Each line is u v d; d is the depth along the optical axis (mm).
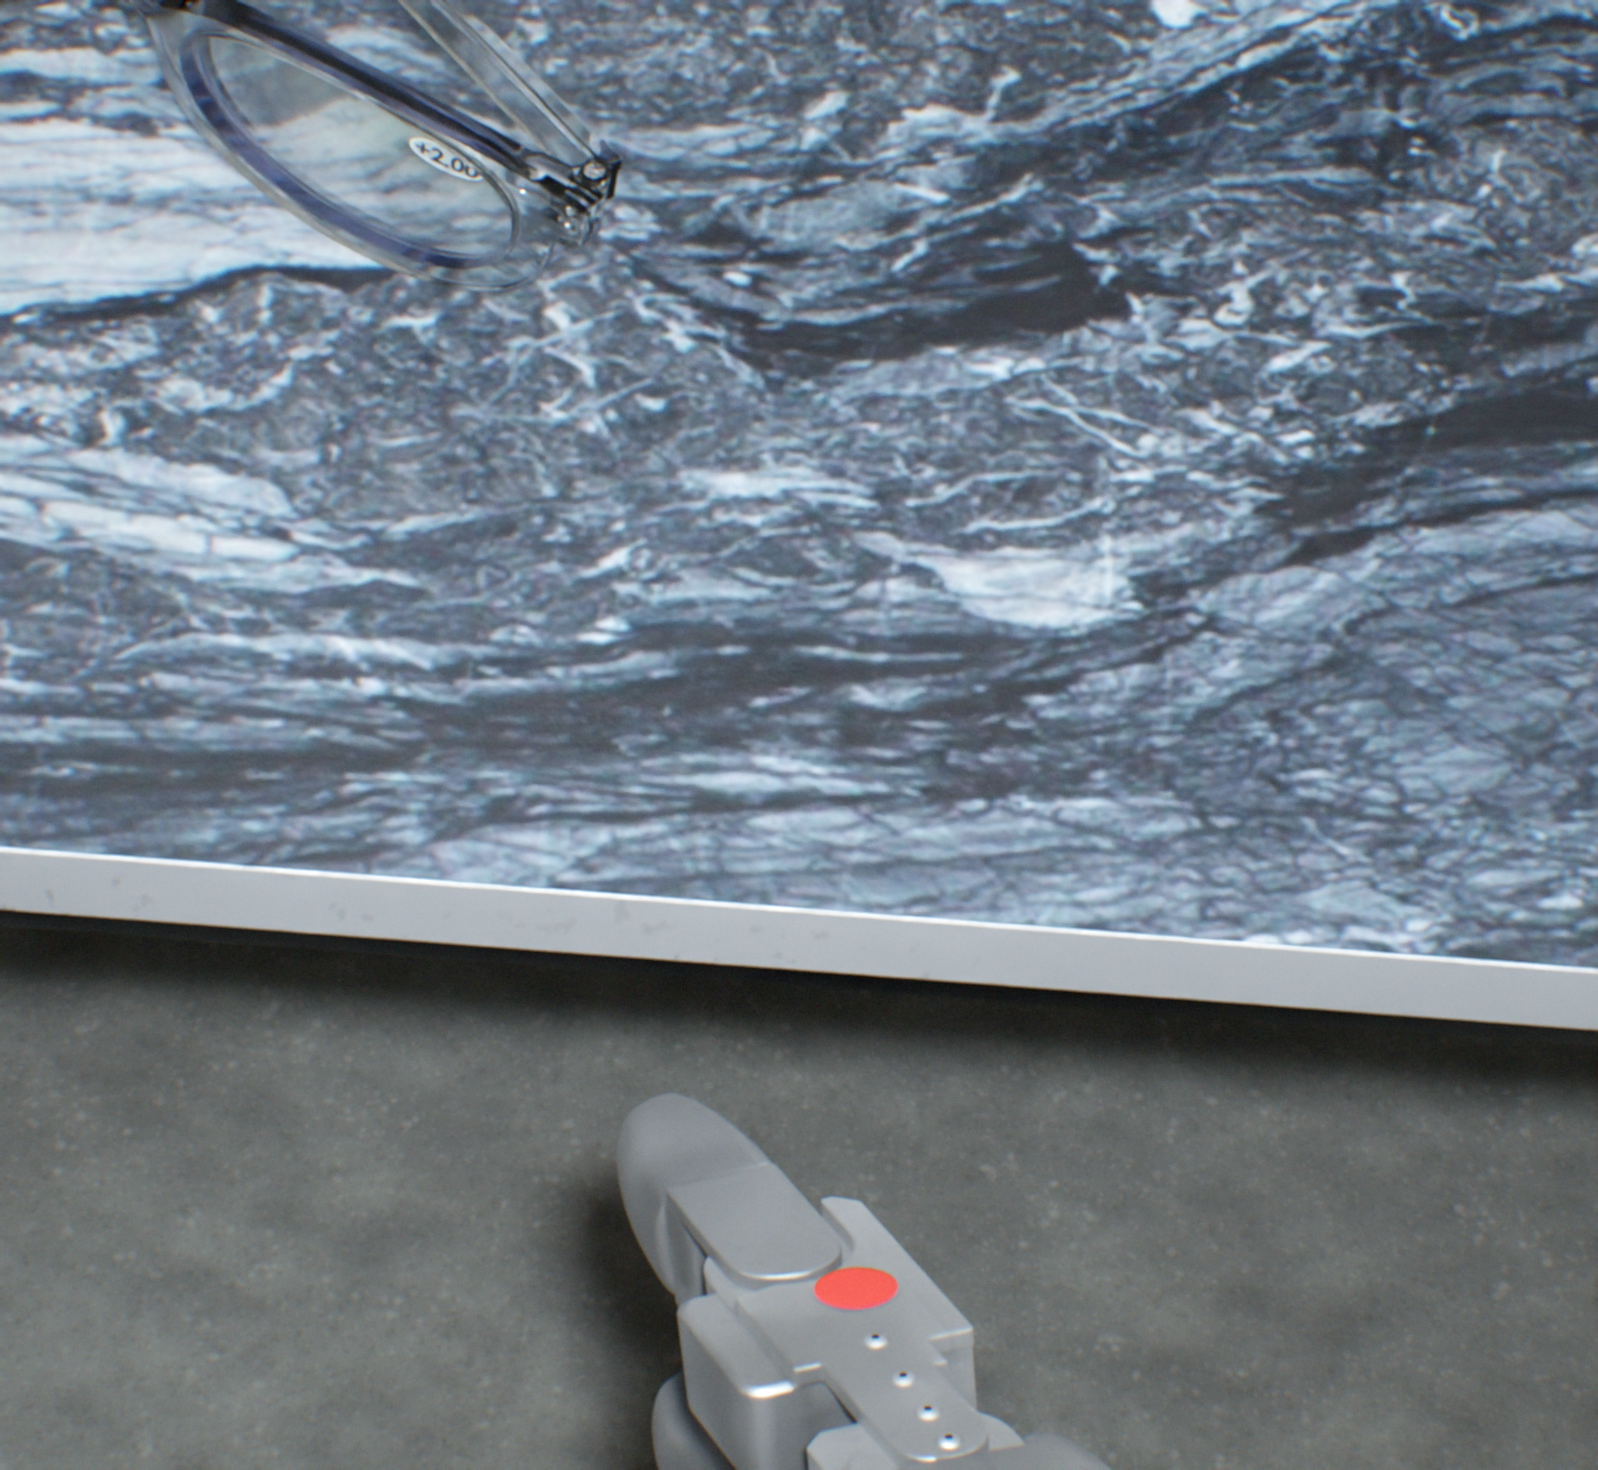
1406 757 573
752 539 578
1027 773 567
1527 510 591
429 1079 1300
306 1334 1262
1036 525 583
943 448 587
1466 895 565
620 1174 582
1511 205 613
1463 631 582
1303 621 581
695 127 606
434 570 572
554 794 559
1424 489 591
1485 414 598
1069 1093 1317
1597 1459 1282
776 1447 530
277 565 570
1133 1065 1324
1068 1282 1291
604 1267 1279
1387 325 602
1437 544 588
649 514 578
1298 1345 1289
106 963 1307
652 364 589
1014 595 578
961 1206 1298
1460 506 591
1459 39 625
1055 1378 1277
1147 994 585
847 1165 1301
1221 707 574
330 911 568
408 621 568
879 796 563
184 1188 1278
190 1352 1256
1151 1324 1287
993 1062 1320
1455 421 597
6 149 594
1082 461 588
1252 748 571
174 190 594
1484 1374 1290
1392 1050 1334
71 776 554
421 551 573
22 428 575
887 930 563
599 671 567
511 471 579
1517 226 612
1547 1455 1281
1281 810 568
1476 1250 1307
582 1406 1260
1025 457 588
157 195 593
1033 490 586
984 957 572
